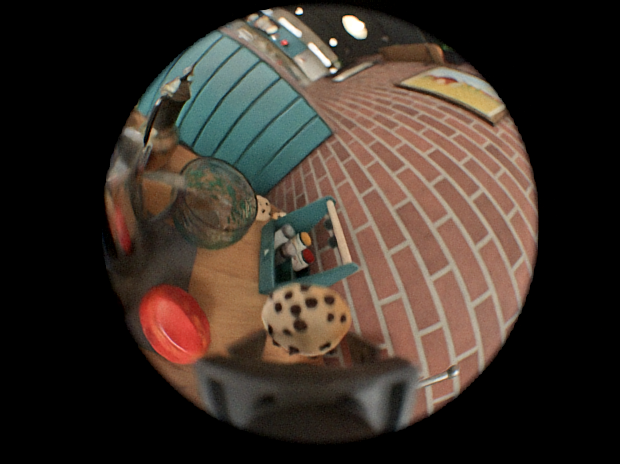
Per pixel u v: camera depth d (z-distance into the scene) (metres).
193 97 0.369
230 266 0.277
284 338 0.105
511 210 0.155
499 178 0.192
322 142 0.813
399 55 0.741
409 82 0.564
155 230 0.157
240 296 0.259
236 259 0.299
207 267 0.231
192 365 0.099
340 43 1.918
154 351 0.059
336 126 0.809
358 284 0.369
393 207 0.396
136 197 0.069
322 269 0.459
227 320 0.206
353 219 0.466
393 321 0.273
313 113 0.655
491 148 0.215
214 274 0.236
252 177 0.829
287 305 0.109
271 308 0.114
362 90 0.880
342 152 0.650
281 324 0.103
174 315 0.096
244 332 0.217
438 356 0.166
